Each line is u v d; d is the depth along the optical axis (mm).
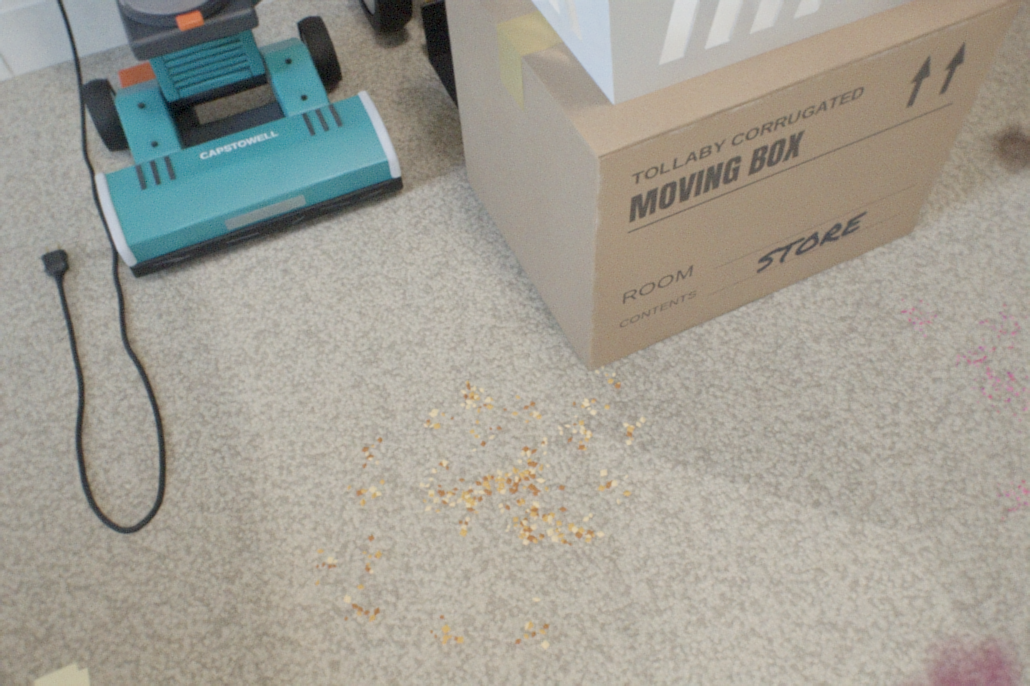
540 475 882
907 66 778
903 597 801
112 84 1238
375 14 1207
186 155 1028
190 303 1020
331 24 1291
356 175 1038
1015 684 756
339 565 840
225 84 1060
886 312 972
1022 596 797
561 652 787
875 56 748
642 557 832
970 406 904
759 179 810
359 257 1047
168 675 791
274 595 827
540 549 840
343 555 845
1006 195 1057
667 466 882
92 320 1013
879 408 907
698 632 792
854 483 863
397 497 876
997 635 779
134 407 946
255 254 1056
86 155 1153
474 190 1093
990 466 867
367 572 835
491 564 834
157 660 798
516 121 838
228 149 1030
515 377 946
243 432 924
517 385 941
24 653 807
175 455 912
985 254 1010
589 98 725
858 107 793
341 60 1245
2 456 920
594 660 782
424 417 924
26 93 1236
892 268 1004
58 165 1154
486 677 778
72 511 883
